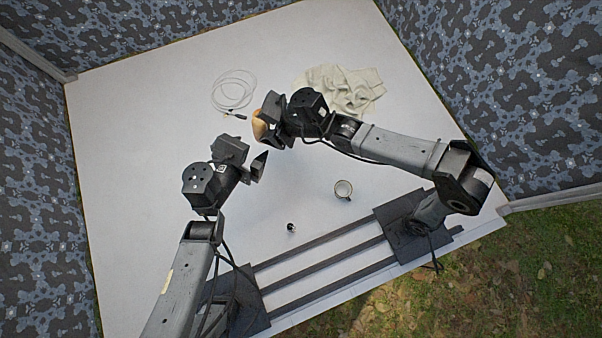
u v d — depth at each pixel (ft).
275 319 2.493
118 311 2.531
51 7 2.660
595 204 5.626
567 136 2.079
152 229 2.768
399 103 3.199
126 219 2.804
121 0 2.842
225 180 1.871
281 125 2.072
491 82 2.538
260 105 3.215
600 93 1.790
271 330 2.473
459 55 2.736
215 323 1.457
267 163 2.981
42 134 2.731
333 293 2.556
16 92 2.660
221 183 1.851
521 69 2.215
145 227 2.775
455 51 2.766
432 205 1.811
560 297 5.081
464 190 1.364
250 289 2.468
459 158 1.417
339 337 4.916
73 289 2.373
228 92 3.278
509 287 5.148
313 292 2.510
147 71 3.392
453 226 2.739
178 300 1.350
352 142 1.734
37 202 2.396
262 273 2.620
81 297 2.434
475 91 2.757
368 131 1.720
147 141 3.084
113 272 2.641
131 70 3.400
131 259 2.677
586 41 1.752
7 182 2.206
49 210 2.468
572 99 1.964
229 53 3.464
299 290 2.568
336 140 1.854
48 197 2.541
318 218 2.782
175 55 3.465
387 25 3.577
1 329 1.766
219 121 3.154
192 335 1.602
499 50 2.352
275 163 2.979
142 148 3.057
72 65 3.301
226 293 2.489
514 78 2.295
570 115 1.996
